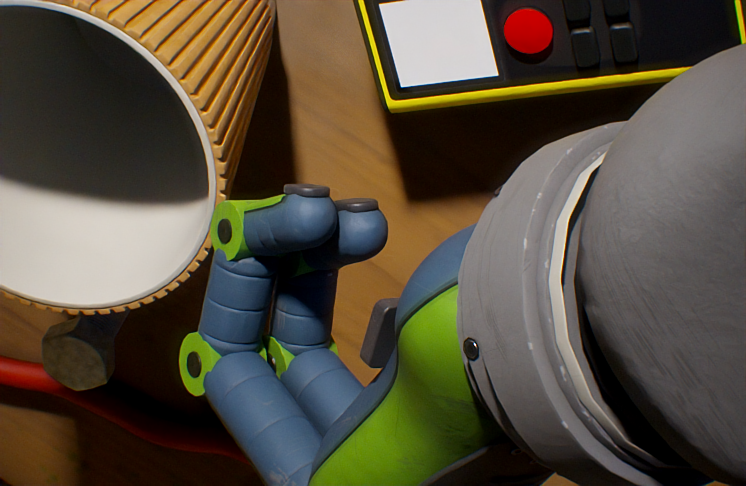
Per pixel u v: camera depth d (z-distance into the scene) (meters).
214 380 0.399
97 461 0.659
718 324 0.243
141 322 0.614
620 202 0.243
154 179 0.513
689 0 0.466
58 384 0.627
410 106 0.506
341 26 0.529
